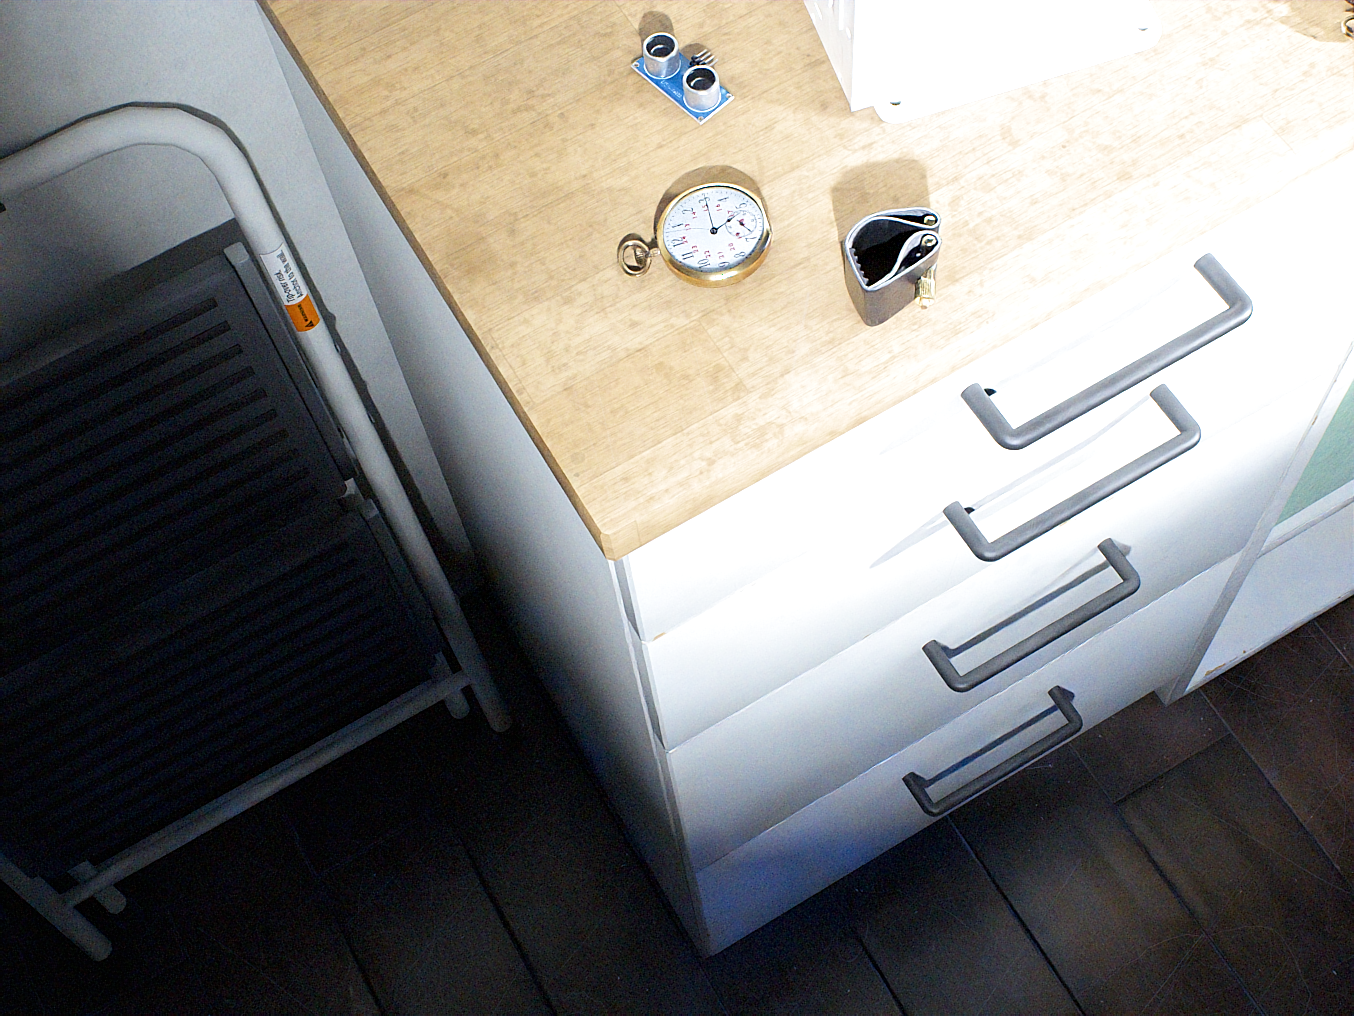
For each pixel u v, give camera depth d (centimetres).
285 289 115.1
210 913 163.1
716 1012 156.2
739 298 76.6
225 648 132.6
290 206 117.3
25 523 114.5
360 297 128.8
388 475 132.4
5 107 99.0
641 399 74.8
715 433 73.8
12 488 111.8
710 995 156.9
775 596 91.0
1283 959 154.9
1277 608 165.4
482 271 78.0
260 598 130.7
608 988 157.7
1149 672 149.2
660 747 103.1
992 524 99.5
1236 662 164.4
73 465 112.9
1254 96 79.2
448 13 84.4
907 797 140.0
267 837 165.7
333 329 130.1
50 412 109.1
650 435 74.0
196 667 132.3
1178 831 160.2
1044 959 156.2
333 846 164.9
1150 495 110.4
